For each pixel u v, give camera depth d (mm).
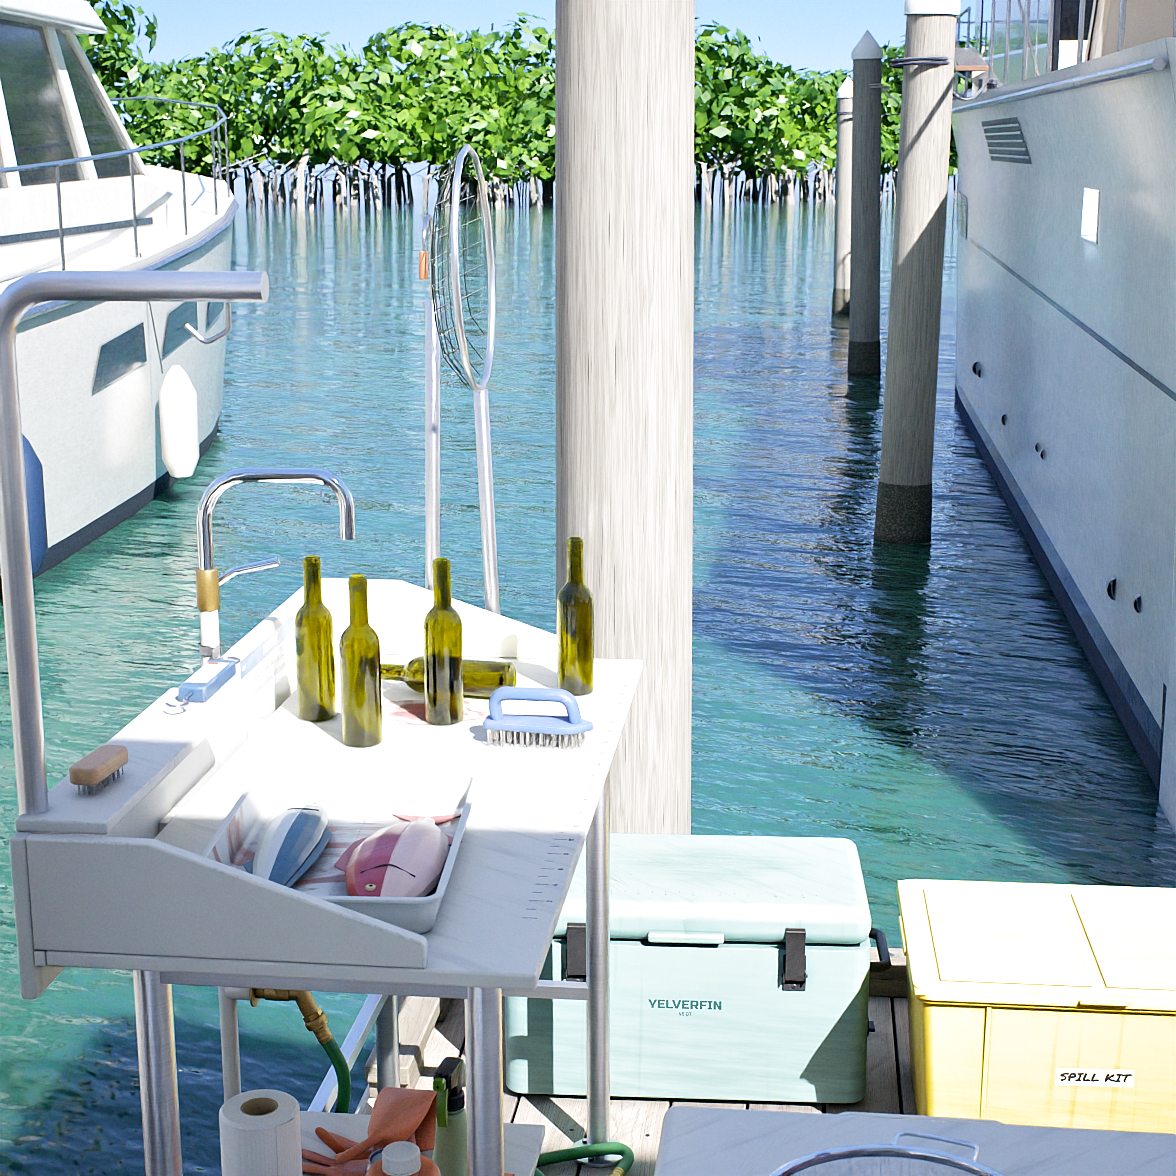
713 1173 1727
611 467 4037
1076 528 8751
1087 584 8386
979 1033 3223
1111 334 7709
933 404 10664
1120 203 7474
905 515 10730
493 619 3257
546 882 2277
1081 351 8590
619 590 4094
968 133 14444
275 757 2745
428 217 3105
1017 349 11354
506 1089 3640
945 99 10254
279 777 2528
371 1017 3220
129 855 2050
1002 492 12235
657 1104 3581
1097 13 12929
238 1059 2943
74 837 2064
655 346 3991
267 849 2299
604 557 4084
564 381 4067
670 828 4257
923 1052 3256
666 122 3900
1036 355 10364
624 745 4172
